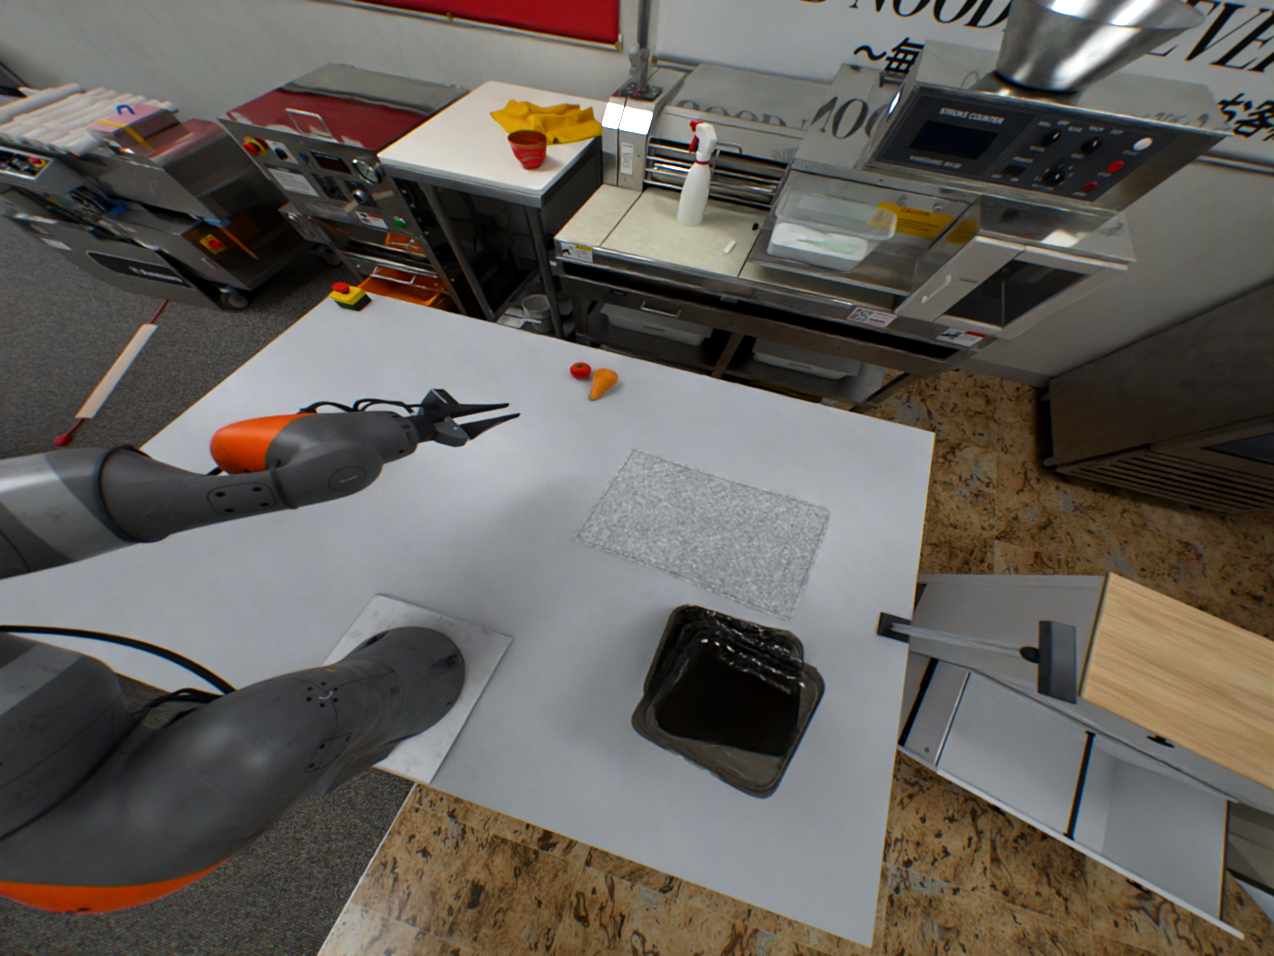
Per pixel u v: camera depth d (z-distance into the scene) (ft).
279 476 1.388
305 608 2.655
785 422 3.529
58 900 1.037
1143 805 3.888
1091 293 5.350
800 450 3.401
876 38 3.637
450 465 3.189
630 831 2.204
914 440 3.502
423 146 3.929
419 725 2.189
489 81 4.642
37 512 1.066
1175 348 5.109
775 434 3.466
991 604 4.138
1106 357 5.951
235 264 6.126
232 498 1.326
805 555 2.963
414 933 3.707
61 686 1.085
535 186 3.696
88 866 1.037
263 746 1.245
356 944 3.659
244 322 7.061
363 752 1.817
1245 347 4.435
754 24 3.767
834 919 2.078
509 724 2.408
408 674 2.098
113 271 6.727
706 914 3.852
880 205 3.019
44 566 1.132
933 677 4.179
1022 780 4.141
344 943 3.658
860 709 2.527
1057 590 3.654
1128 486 5.749
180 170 4.788
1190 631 3.110
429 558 2.843
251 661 2.500
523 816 2.213
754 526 3.051
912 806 4.309
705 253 3.645
